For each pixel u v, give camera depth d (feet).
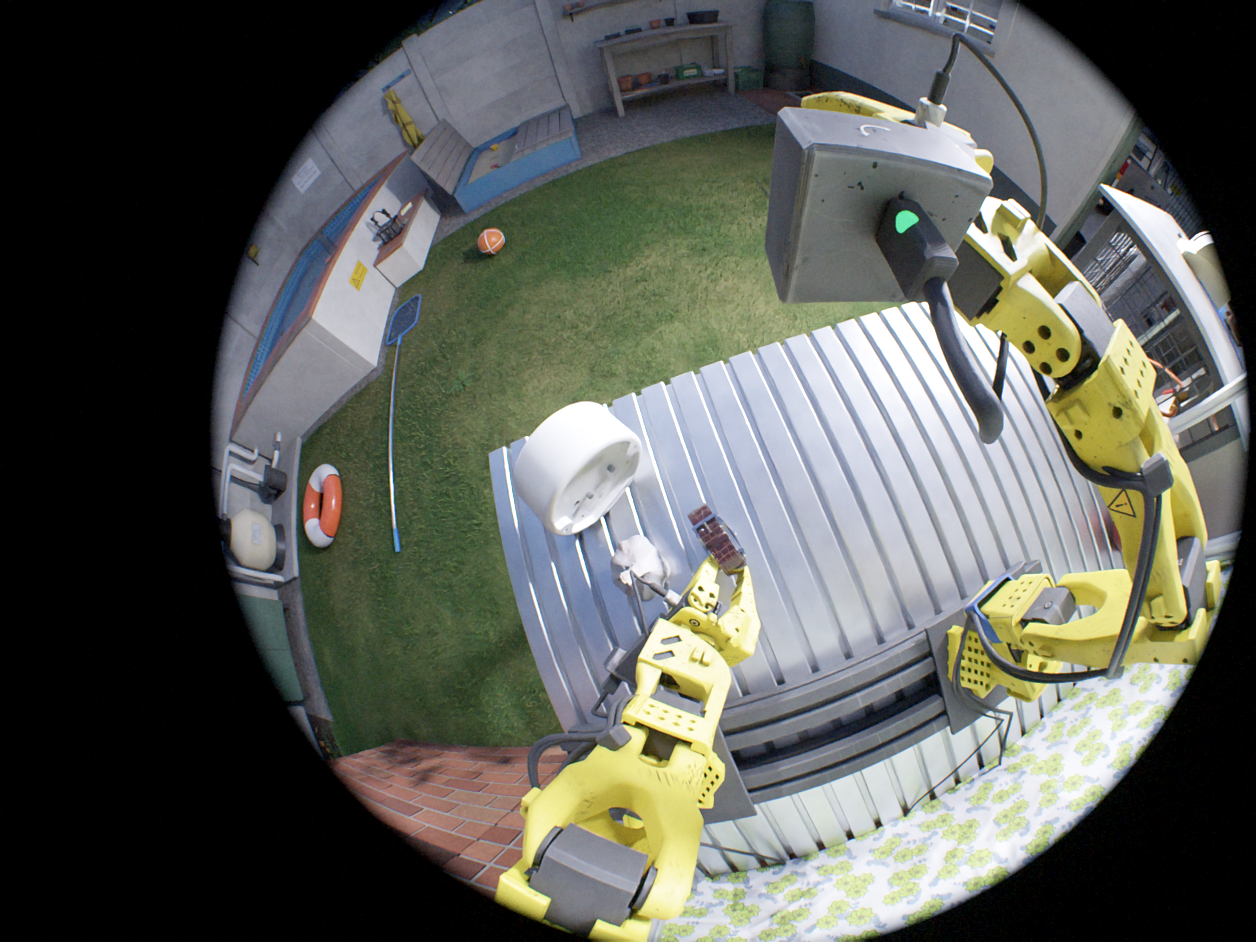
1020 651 0.636
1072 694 0.760
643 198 6.103
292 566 3.450
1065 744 0.541
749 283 5.150
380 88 3.152
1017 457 1.175
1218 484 0.605
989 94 3.868
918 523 1.119
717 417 1.319
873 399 1.322
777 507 1.163
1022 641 0.517
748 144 6.824
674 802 0.294
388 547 3.905
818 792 0.800
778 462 1.214
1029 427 1.215
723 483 1.197
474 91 5.657
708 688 0.631
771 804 0.791
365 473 4.300
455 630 3.530
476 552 3.918
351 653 3.132
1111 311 5.103
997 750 0.762
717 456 1.229
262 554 2.681
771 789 0.728
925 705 0.802
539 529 1.158
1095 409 0.251
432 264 6.124
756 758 0.851
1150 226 0.753
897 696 0.948
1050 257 0.305
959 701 0.731
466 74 4.904
